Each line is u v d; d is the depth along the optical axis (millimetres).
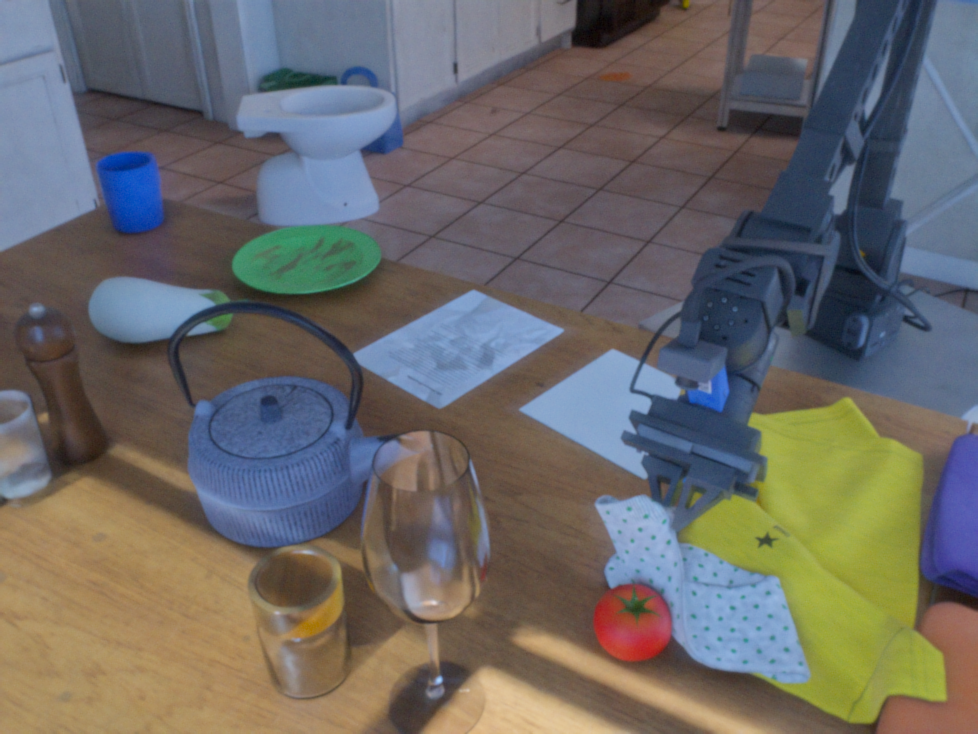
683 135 3806
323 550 644
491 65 4219
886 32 754
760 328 627
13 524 802
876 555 763
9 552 773
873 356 1155
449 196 3276
